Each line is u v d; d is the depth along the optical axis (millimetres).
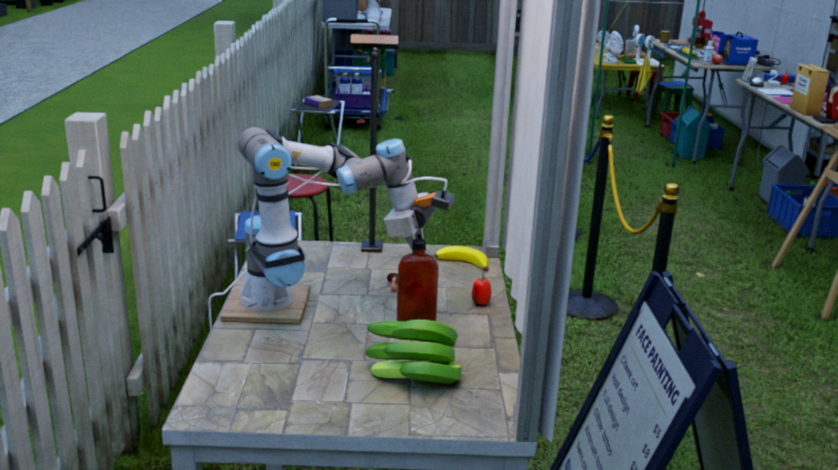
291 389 1691
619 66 7108
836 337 3683
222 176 3862
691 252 4584
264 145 1734
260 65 4749
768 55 5912
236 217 3657
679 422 1782
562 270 1441
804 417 3120
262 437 1555
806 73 4488
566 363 3436
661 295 2087
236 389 1684
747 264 4403
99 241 2432
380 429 1574
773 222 5080
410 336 1701
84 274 2323
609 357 2243
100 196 2453
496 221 2351
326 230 4663
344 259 2306
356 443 1558
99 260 2436
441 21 10083
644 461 1889
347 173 1832
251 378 1724
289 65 5962
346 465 1589
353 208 5012
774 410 3161
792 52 5944
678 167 6045
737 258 4492
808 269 4427
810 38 5684
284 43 5726
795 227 4274
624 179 5749
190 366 3191
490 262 2320
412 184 1899
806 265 4438
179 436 1555
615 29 10142
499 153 2285
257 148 1741
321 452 1578
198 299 3442
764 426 3046
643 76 6934
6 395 1876
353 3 7269
